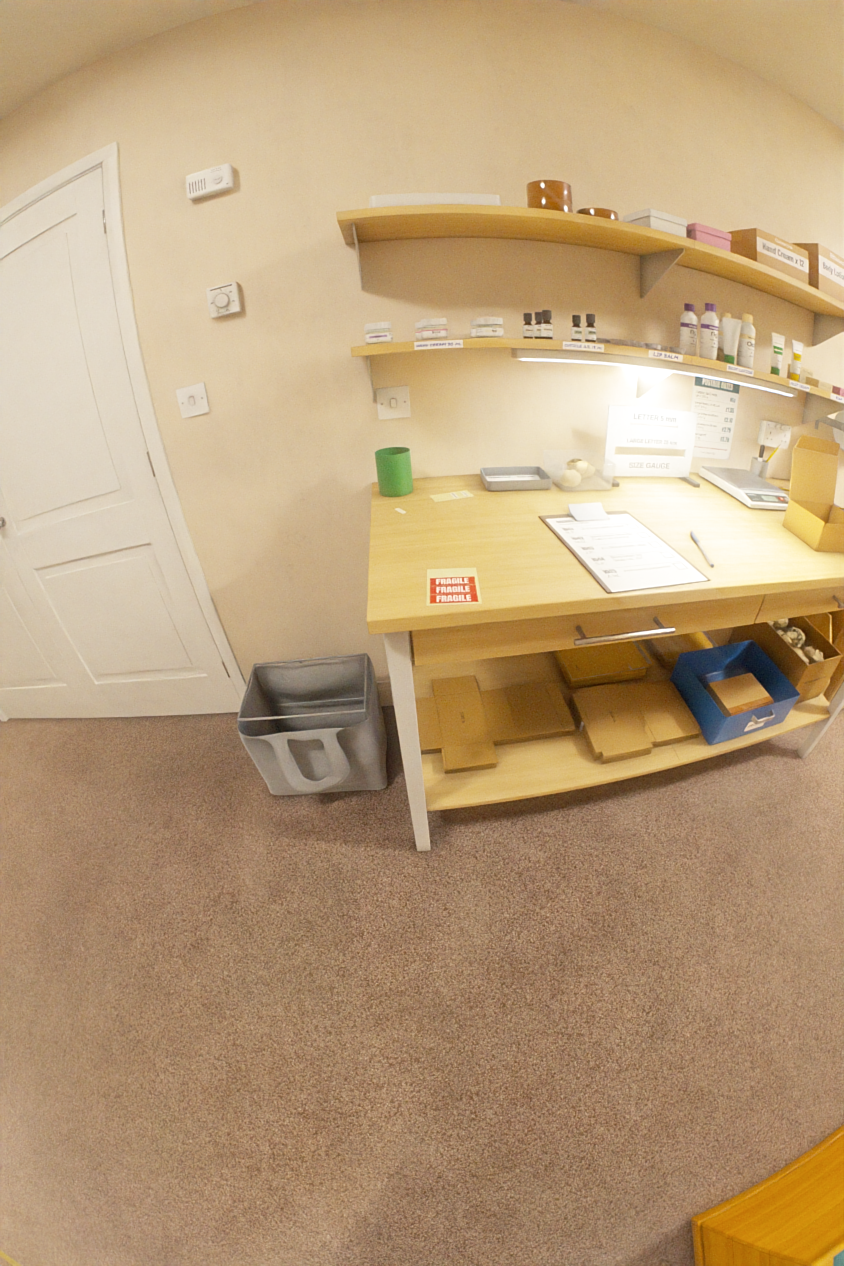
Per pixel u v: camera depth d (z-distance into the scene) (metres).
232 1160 0.429
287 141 0.587
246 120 0.524
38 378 0.854
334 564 1.330
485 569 0.740
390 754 1.501
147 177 0.573
